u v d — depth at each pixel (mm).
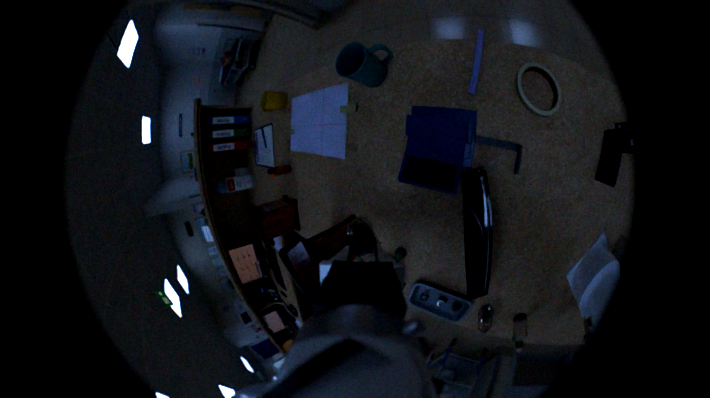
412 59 266
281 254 826
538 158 149
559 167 117
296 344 52
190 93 2848
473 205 213
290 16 1082
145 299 551
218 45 2188
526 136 160
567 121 87
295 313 1161
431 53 236
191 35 1365
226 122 807
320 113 475
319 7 1122
